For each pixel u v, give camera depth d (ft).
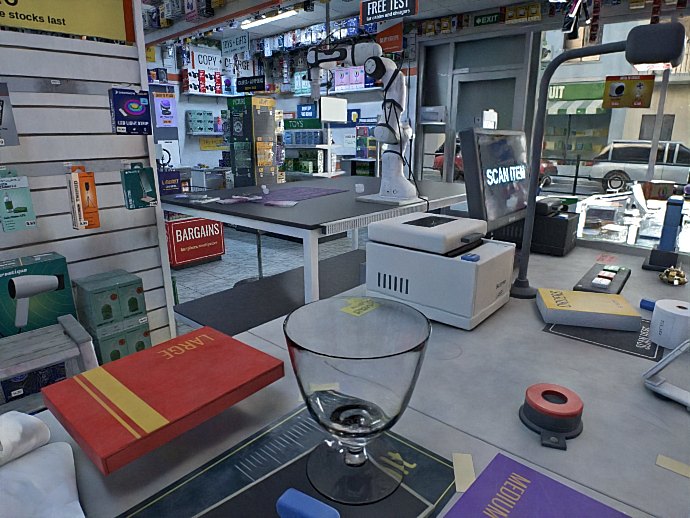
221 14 10.310
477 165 2.832
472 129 2.796
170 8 11.186
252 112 9.989
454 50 19.016
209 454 1.351
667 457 1.311
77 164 5.261
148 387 1.351
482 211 2.878
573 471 1.273
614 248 3.865
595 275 2.986
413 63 20.179
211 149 24.276
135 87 5.624
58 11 4.799
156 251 6.316
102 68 5.264
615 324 2.239
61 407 1.235
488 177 2.949
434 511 1.140
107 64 5.299
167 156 22.369
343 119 16.052
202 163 24.065
